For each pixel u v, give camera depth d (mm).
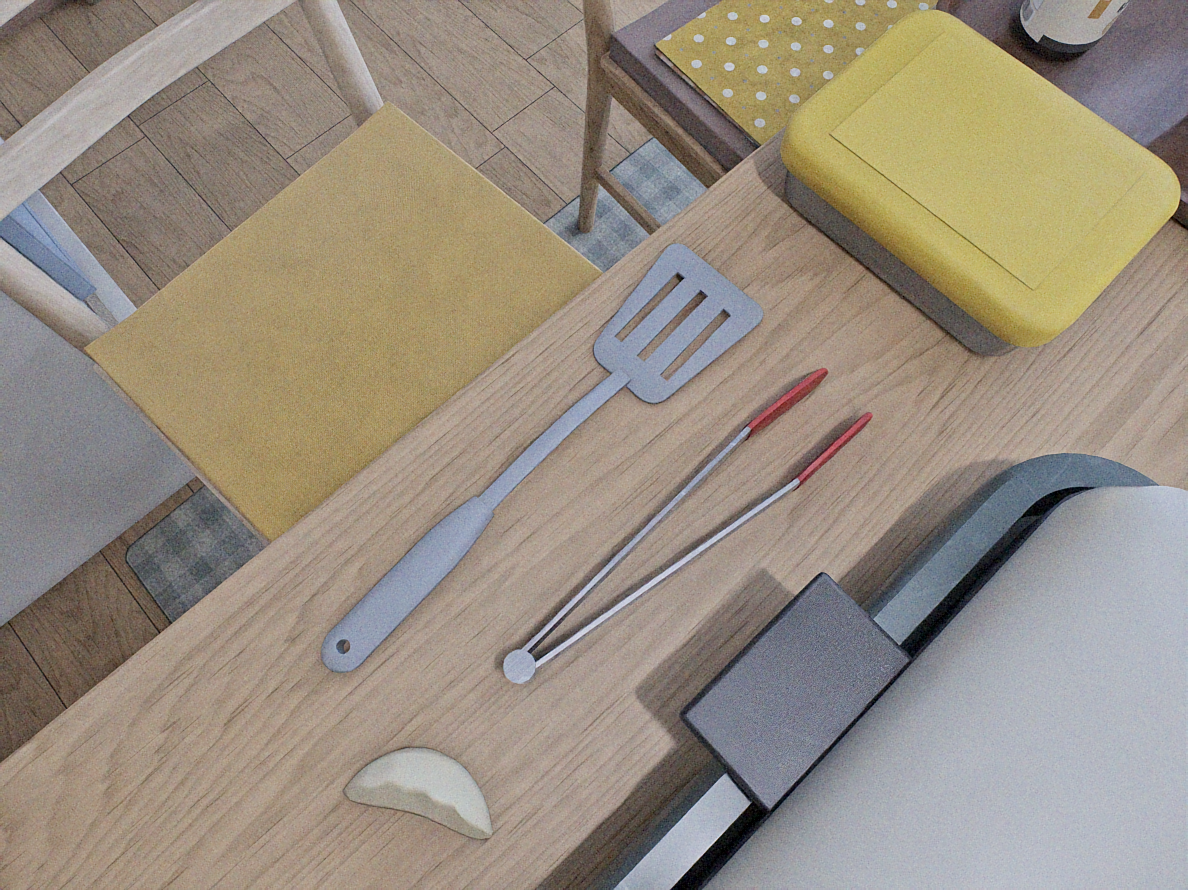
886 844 263
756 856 291
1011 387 457
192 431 655
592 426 450
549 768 393
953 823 264
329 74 1419
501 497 419
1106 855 259
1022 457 444
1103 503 319
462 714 401
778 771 318
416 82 1413
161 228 1318
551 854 381
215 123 1385
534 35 1447
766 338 467
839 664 331
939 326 470
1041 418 451
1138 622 284
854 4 881
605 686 405
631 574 423
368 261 706
